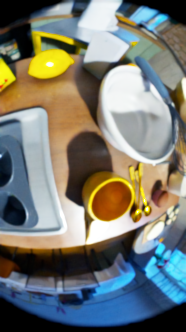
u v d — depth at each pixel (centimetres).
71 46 44.2
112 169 23.6
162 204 25.8
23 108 15.9
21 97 15.2
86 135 20.9
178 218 81.5
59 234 21.3
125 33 17.3
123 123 22.4
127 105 21.9
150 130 22.5
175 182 27.4
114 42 8.2
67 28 10.8
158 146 18.0
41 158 18.4
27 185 13.6
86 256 136.6
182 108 14.1
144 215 27.9
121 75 12.7
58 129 19.0
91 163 21.9
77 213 22.2
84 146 21.0
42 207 19.4
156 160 14.4
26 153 17.4
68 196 21.1
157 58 65.3
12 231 16.2
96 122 21.2
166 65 60.5
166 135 17.8
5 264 42.2
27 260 85.3
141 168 25.0
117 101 20.6
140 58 10.0
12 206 16.5
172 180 28.9
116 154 23.5
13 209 16.2
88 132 21.0
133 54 53.7
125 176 25.0
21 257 96.8
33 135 17.5
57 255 119.1
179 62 40.7
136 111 22.6
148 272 108.2
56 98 17.9
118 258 109.9
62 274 127.0
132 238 164.3
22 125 16.4
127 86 17.1
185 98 12.4
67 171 20.5
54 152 19.3
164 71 68.5
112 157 23.3
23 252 98.8
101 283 62.8
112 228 26.0
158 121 20.0
